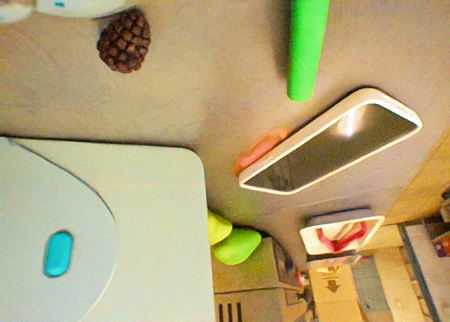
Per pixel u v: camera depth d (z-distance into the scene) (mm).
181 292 174
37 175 182
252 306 452
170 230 190
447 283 4046
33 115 176
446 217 3814
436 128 233
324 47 147
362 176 315
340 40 144
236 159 253
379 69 165
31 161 186
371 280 8368
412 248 4354
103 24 125
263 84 169
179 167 214
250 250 442
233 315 455
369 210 424
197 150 233
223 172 275
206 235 195
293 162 245
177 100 175
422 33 144
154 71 152
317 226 425
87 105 172
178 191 204
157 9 121
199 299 174
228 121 200
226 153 241
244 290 467
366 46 149
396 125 204
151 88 164
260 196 346
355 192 363
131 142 213
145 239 183
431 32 144
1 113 172
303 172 266
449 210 3586
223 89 170
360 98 175
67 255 164
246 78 163
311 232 550
